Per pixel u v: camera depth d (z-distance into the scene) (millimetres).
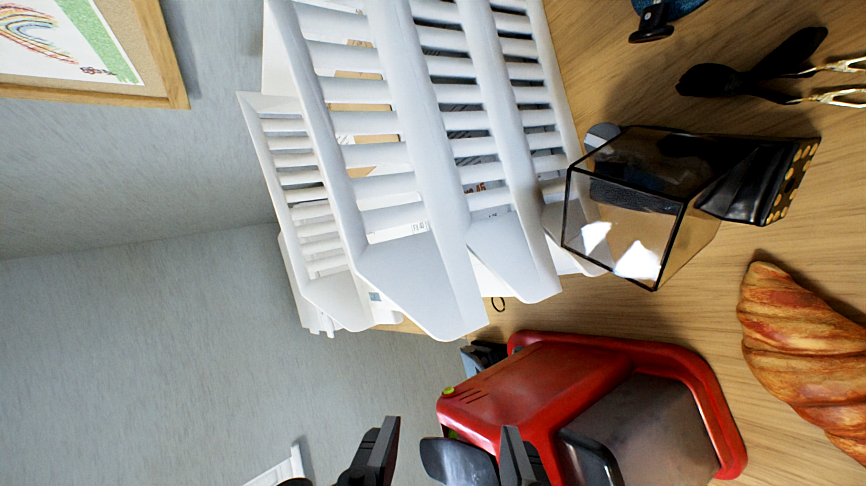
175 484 1082
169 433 1089
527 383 360
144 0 337
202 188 819
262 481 1327
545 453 292
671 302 343
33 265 1031
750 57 268
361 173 381
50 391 1008
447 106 382
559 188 352
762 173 246
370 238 414
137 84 439
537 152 410
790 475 311
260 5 384
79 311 1049
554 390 331
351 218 234
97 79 423
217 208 985
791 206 267
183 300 1146
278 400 1221
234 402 1165
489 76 327
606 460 253
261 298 1244
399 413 1415
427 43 297
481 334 627
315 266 453
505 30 353
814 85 249
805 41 235
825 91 246
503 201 309
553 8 378
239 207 1024
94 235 973
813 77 249
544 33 380
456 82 361
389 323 431
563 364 382
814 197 258
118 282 1090
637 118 331
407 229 325
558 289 323
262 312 1239
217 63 448
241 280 1226
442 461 356
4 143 532
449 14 315
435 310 253
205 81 475
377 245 240
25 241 911
